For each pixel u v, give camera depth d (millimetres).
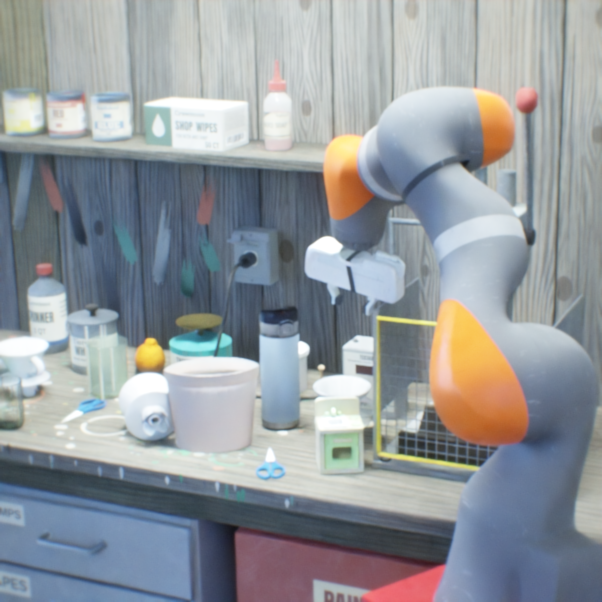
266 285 3161
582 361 1913
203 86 3086
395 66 2886
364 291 2558
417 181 2017
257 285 3171
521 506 1933
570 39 2721
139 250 3278
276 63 2882
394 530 2490
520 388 1866
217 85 3070
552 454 1935
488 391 1866
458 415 1884
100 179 3268
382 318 2496
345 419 2575
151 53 3117
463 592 1985
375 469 2589
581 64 2725
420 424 2709
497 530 1941
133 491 2713
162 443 2731
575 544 1921
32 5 3212
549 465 1937
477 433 1890
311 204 3056
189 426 2669
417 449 2544
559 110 2769
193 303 3257
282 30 2969
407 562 2511
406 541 2486
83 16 3163
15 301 3475
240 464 2623
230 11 3007
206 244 3195
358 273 2553
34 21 3221
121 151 2985
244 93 3048
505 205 2010
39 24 3218
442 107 2043
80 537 2785
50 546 2767
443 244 2000
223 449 2679
